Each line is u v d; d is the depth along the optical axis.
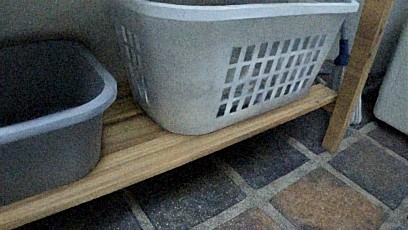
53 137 0.374
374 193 0.692
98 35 0.772
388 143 0.890
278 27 0.508
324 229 0.596
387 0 0.582
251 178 0.727
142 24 0.461
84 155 0.434
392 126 0.926
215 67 0.480
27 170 0.380
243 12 0.413
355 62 0.691
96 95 0.486
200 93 0.507
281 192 0.690
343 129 0.794
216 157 0.793
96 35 0.769
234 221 0.610
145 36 0.470
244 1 0.867
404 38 0.810
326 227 0.600
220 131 0.603
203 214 0.622
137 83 0.612
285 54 0.575
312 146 0.856
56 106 0.637
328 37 0.634
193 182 0.704
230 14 0.402
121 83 0.761
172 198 0.656
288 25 0.521
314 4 0.509
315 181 0.726
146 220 0.600
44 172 0.401
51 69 0.618
